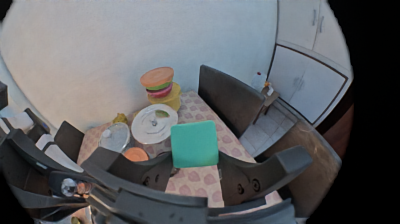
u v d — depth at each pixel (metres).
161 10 0.363
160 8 0.355
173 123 0.313
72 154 0.366
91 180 0.059
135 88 0.573
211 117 0.437
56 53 0.275
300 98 0.571
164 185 0.081
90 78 0.437
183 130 0.113
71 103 0.460
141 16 0.356
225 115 0.437
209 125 0.106
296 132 0.132
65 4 0.166
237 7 0.412
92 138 0.485
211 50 0.575
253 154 0.716
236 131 0.380
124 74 0.501
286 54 0.620
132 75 0.521
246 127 0.318
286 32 0.490
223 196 0.059
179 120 0.472
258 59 0.780
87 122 0.585
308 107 0.461
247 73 0.843
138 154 0.265
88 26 0.290
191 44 0.517
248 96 0.288
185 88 0.696
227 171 0.065
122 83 0.527
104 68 0.441
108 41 0.373
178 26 0.435
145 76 0.424
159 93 0.397
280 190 0.127
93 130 0.542
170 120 0.332
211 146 0.098
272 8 0.423
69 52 0.312
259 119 0.989
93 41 0.342
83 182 0.058
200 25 0.458
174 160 0.104
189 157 0.100
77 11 0.221
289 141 0.152
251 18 0.479
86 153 0.397
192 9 0.391
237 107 0.350
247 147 0.802
